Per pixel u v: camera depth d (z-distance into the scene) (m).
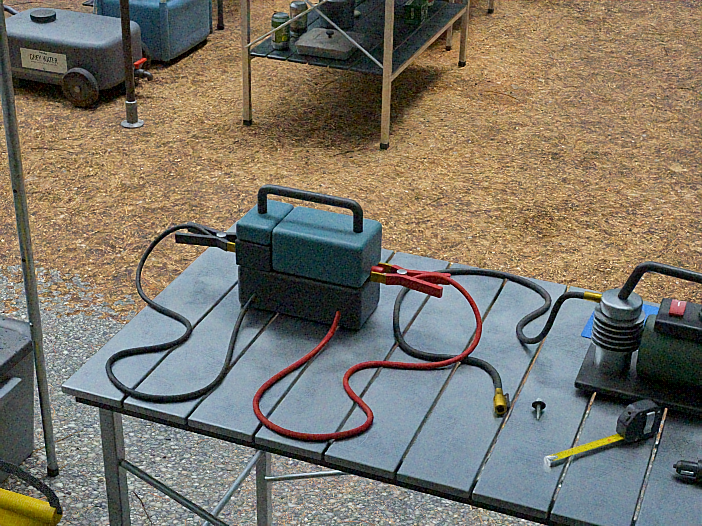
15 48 4.609
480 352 1.847
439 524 2.557
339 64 4.254
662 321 1.683
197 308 1.944
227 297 1.977
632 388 1.735
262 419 1.675
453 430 1.673
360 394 1.746
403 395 1.744
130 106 4.380
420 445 1.642
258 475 2.431
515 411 1.715
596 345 1.745
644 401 1.654
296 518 2.564
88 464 2.709
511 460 1.618
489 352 1.848
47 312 3.273
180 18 4.960
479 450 1.635
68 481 2.656
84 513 2.565
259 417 1.681
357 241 1.832
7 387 2.514
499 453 1.630
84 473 2.681
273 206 1.931
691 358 1.684
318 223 1.882
